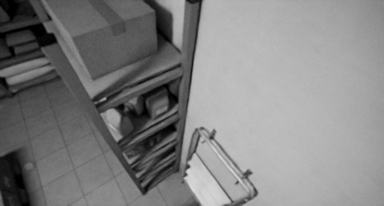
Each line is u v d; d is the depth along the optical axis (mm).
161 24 877
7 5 2129
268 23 434
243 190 949
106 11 631
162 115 1064
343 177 452
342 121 395
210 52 663
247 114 648
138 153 1290
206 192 1379
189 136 1273
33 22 2109
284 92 482
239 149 799
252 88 571
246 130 695
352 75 344
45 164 2053
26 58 2321
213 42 626
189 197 1952
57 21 619
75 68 722
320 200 547
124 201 1890
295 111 480
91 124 2381
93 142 2240
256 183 809
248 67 546
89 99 582
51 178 1972
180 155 1735
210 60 685
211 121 899
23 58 2301
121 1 680
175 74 773
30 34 2241
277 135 573
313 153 493
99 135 2299
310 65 398
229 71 624
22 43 2198
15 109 2437
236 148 817
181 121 1147
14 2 2274
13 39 2166
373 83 323
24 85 2535
